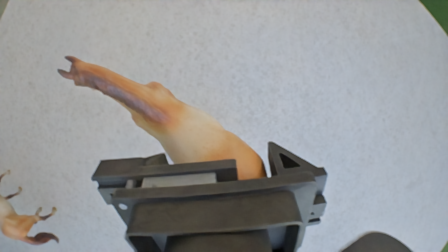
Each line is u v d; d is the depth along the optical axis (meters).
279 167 0.148
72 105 0.390
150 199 0.106
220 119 0.408
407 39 0.402
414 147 0.441
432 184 0.463
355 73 0.408
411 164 0.448
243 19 0.384
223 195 0.105
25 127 0.390
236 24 0.385
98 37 0.374
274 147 0.169
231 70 0.396
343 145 0.428
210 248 0.086
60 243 0.433
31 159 0.400
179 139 0.166
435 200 0.473
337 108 0.416
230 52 0.392
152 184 0.116
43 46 0.368
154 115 0.162
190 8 0.376
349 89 0.412
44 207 0.418
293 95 0.408
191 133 0.165
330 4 0.385
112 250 0.440
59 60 0.375
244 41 0.390
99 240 0.435
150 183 0.117
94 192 0.417
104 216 0.426
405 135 0.435
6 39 0.358
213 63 0.393
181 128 0.167
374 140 0.431
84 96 0.389
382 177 0.446
